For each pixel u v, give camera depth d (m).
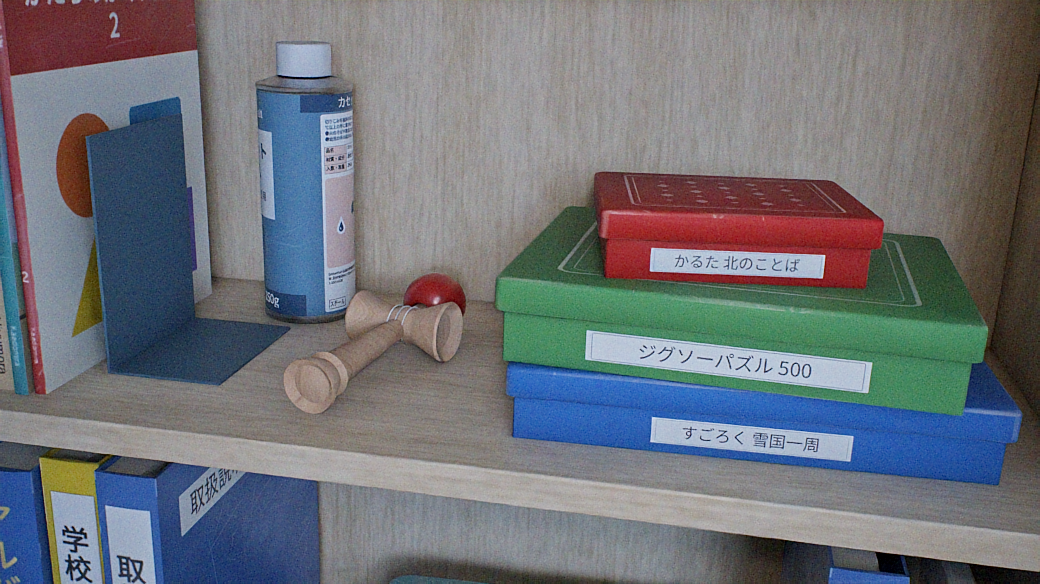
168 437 0.581
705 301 0.535
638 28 0.740
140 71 0.691
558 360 0.569
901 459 0.553
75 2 0.616
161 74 0.717
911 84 0.716
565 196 0.786
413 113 0.791
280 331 0.734
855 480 0.549
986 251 0.738
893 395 0.529
